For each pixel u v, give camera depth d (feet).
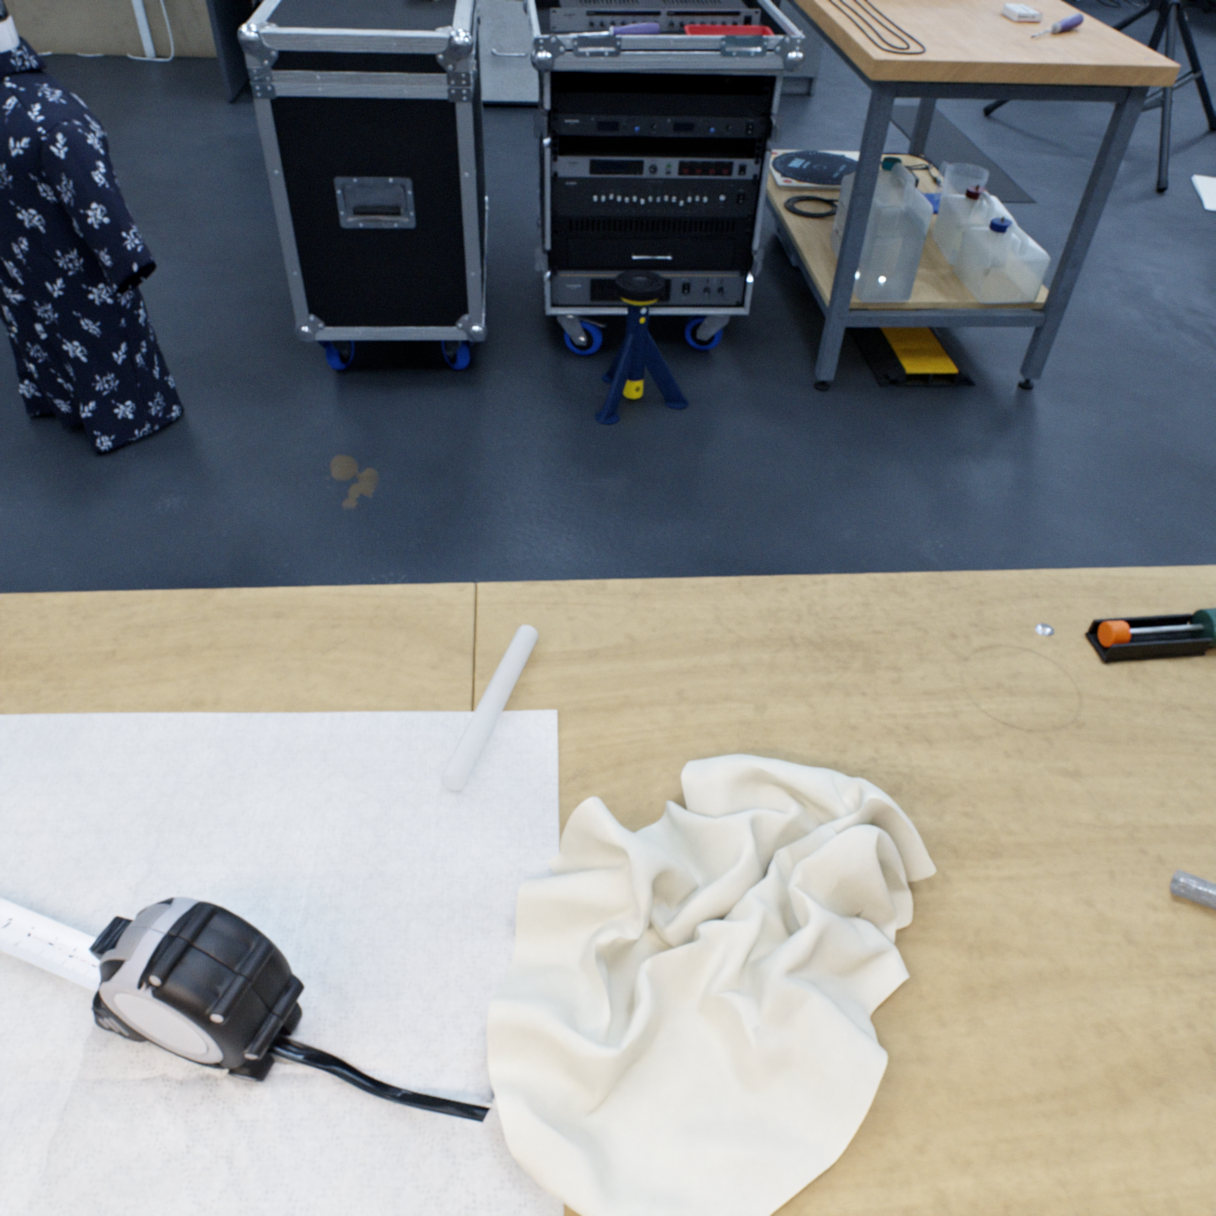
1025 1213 1.031
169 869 1.283
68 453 7.031
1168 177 12.361
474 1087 1.098
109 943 1.054
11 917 1.194
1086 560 6.589
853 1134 1.045
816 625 1.684
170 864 1.288
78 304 6.330
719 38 6.635
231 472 6.940
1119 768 1.478
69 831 1.320
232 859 1.299
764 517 6.799
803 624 1.685
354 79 6.337
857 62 6.641
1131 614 1.738
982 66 6.406
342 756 1.432
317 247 7.059
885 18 7.153
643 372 7.668
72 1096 1.072
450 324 7.544
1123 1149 1.081
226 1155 1.037
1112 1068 1.146
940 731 1.519
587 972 1.169
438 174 6.784
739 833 1.243
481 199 8.097
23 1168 1.019
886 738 1.504
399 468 7.057
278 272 9.342
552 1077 1.079
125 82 13.552
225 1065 1.037
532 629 1.601
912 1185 1.046
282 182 6.732
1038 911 1.294
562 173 7.338
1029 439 7.681
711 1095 1.101
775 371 8.315
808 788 1.285
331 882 1.280
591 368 8.229
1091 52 6.670
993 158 12.635
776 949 1.195
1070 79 6.505
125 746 1.429
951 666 1.624
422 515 6.663
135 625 1.619
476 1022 1.152
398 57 6.276
